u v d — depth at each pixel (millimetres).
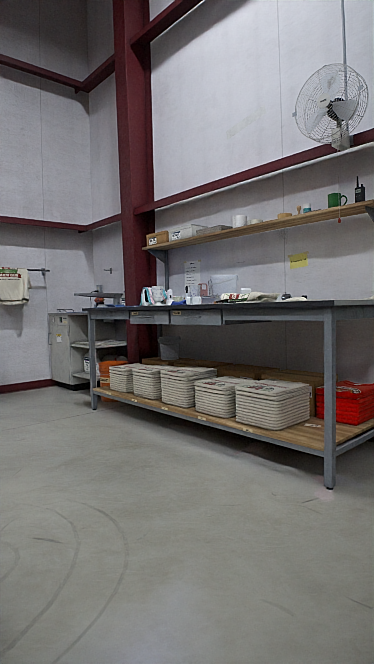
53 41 4750
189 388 2826
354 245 2659
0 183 4412
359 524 1617
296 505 1798
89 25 4997
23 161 4570
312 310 1961
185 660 999
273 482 2046
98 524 1682
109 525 1672
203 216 3682
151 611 1177
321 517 1686
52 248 4826
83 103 5035
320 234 2837
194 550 1483
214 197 3569
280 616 1140
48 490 2014
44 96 4704
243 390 2386
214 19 3446
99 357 4681
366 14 2491
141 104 4164
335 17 2645
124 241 4144
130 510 1797
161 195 4109
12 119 4472
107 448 2620
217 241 3571
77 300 5054
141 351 4235
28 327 4658
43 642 1062
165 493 1959
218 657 1006
